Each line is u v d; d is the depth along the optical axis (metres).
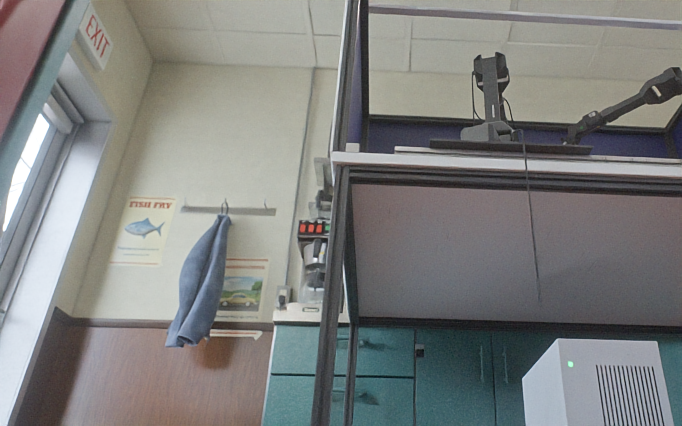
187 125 3.681
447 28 3.661
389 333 2.429
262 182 3.492
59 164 3.195
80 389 2.845
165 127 3.666
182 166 3.524
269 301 3.116
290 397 2.281
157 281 3.145
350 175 1.335
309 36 3.718
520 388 2.338
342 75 1.474
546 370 1.468
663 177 1.384
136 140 3.606
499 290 1.996
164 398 2.841
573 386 1.335
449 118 2.763
